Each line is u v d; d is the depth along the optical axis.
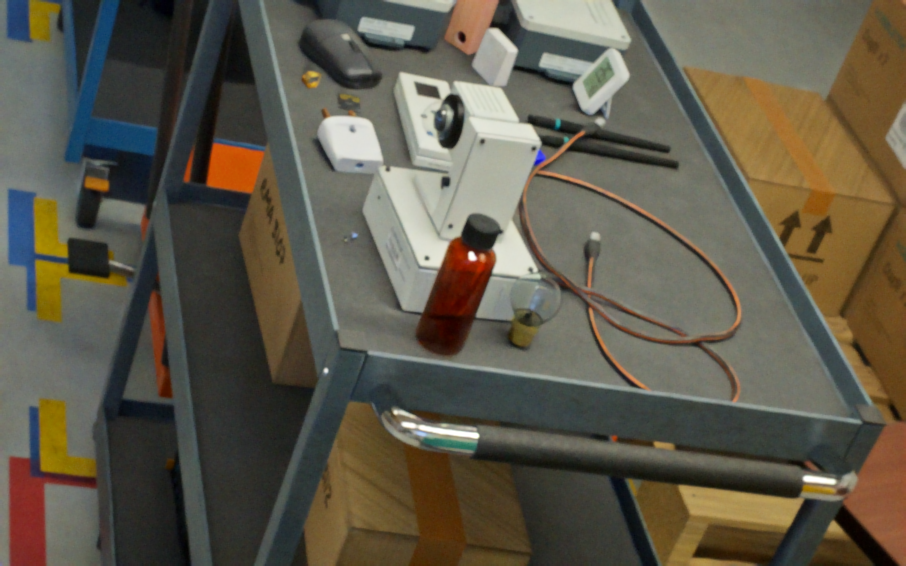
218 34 2.311
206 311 2.270
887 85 3.555
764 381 1.770
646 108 2.179
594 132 2.052
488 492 1.940
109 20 3.064
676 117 2.185
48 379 2.927
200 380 2.157
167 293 2.284
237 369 2.196
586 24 2.157
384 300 1.681
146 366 3.029
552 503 2.174
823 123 3.636
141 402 2.643
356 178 1.842
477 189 1.663
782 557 1.818
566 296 1.784
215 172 2.988
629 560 2.133
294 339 2.161
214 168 2.997
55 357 2.976
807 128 3.594
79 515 2.701
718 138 2.122
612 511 2.197
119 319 3.109
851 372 1.790
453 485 1.929
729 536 3.117
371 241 1.756
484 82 2.103
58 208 3.317
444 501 1.903
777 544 3.141
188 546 2.414
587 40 2.142
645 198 1.996
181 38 2.885
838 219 3.435
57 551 2.628
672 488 2.995
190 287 2.301
